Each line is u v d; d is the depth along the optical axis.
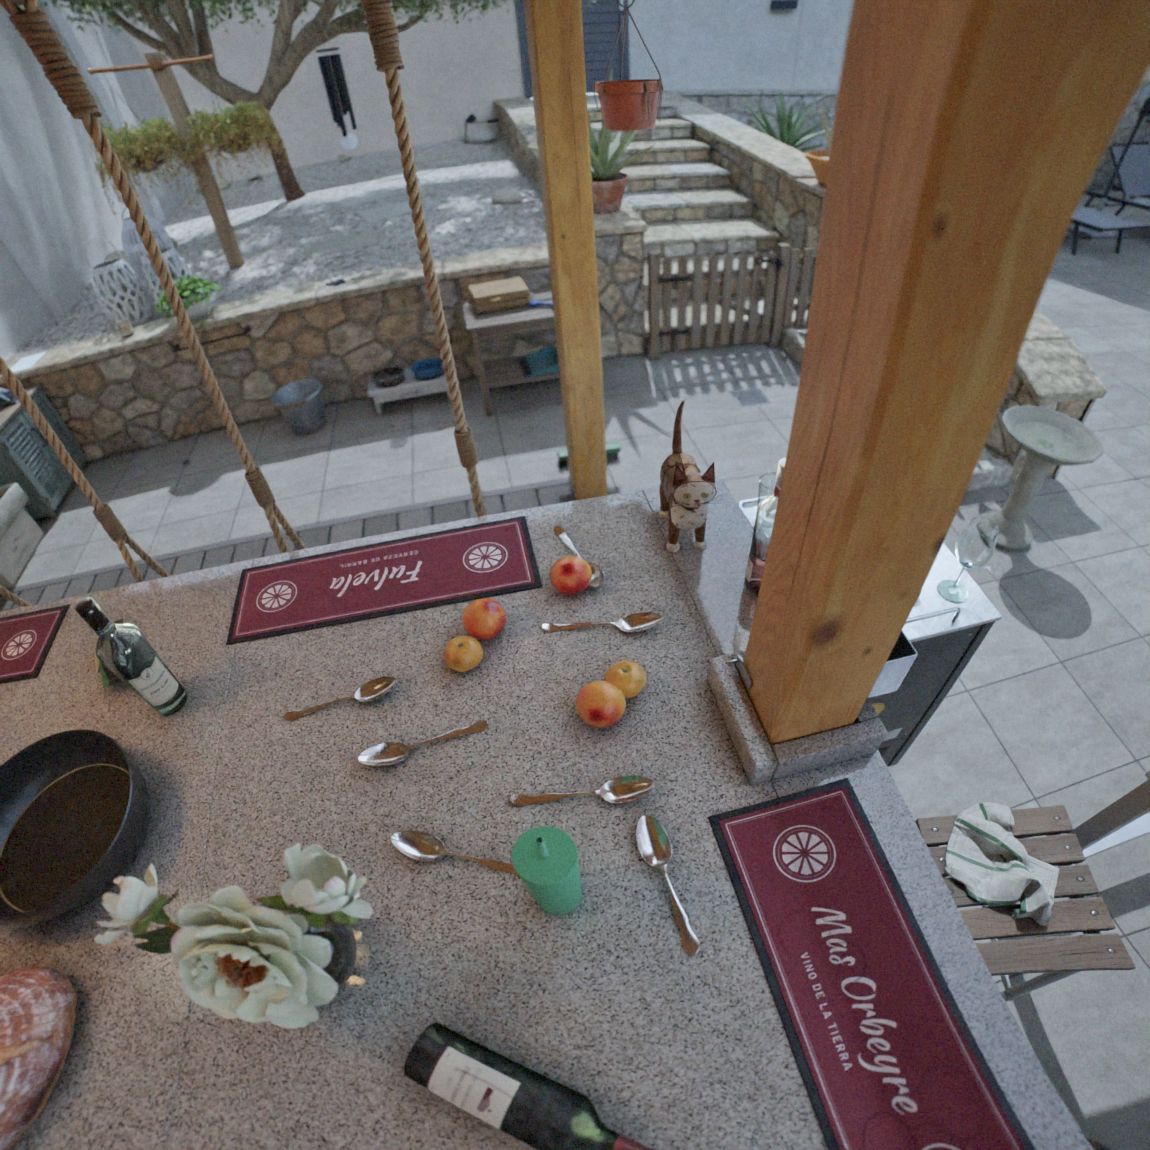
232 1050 0.672
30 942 0.766
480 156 5.675
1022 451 2.625
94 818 0.902
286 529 1.593
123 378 3.183
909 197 0.369
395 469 3.120
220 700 1.074
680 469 1.110
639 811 0.900
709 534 1.301
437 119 6.354
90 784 0.947
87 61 4.352
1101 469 2.857
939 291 0.407
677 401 3.407
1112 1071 1.228
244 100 4.419
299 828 0.899
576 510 1.377
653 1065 0.654
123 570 2.741
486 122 6.487
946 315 0.423
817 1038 0.655
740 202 4.445
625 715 1.017
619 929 0.780
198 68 4.147
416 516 2.848
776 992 0.701
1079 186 0.358
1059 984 1.354
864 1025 0.659
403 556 1.304
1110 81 0.314
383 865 0.857
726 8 5.923
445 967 0.752
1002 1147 0.564
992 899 0.973
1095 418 3.204
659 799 0.911
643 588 1.207
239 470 3.246
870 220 0.418
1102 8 0.289
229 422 1.293
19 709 1.071
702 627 1.133
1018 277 0.405
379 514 2.877
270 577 1.286
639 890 0.817
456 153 5.850
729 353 3.795
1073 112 0.323
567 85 1.560
